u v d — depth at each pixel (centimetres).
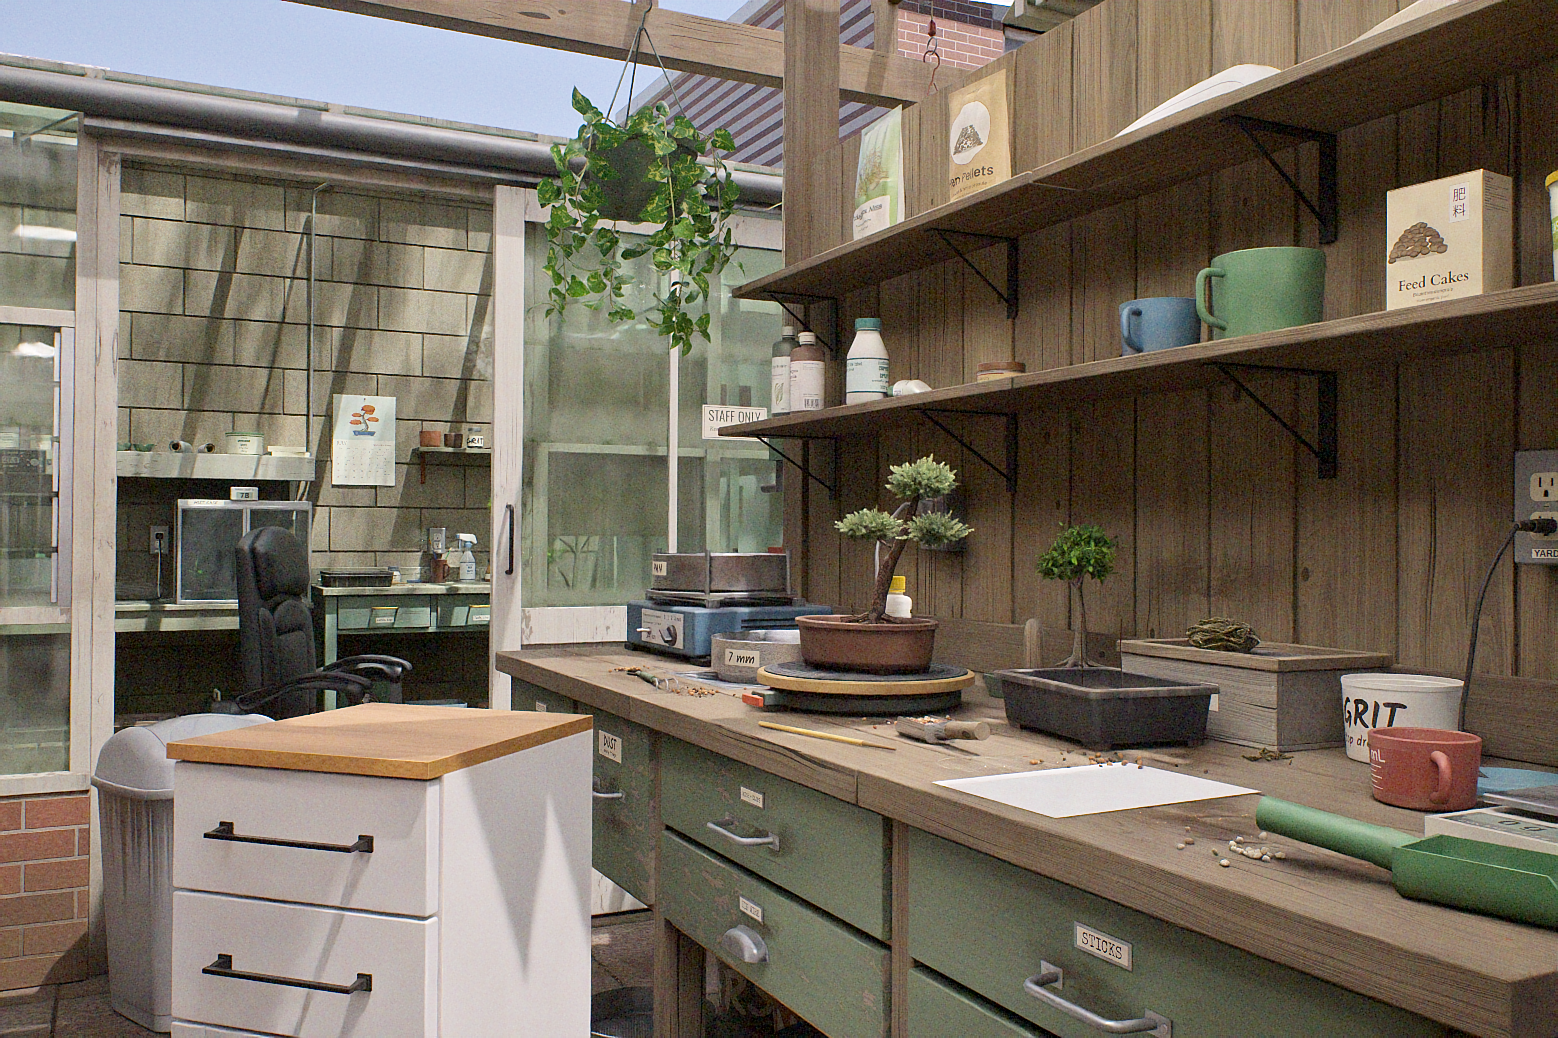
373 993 120.0
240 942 125.0
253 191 562.9
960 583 228.9
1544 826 87.0
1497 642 139.2
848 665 166.8
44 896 309.4
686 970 179.8
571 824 144.0
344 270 579.3
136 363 542.1
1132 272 190.6
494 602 353.6
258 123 321.2
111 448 319.1
